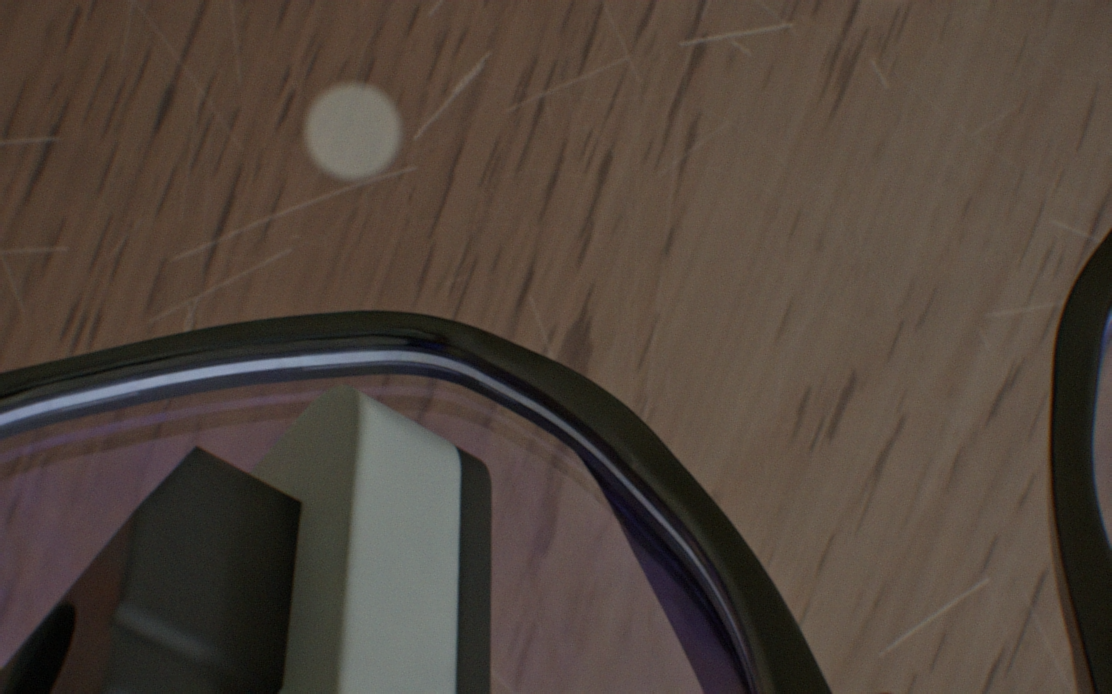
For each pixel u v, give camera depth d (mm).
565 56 292
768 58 294
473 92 291
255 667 86
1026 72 298
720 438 297
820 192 296
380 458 92
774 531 298
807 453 298
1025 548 302
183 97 287
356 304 291
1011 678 303
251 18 288
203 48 287
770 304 296
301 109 289
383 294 292
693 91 294
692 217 295
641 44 292
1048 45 298
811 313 297
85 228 287
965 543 301
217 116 288
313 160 290
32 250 287
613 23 292
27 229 287
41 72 286
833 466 299
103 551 88
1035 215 299
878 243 297
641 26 292
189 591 86
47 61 285
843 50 295
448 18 290
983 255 299
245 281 290
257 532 91
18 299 287
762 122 295
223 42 287
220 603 87
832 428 298
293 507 94
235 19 287
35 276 287
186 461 91
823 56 295
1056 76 298
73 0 285
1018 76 297
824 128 295
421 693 84
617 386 295
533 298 293
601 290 294
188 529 89
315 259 290
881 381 298
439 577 90
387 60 290
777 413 297
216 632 86
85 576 89
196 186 288
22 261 287
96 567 88
